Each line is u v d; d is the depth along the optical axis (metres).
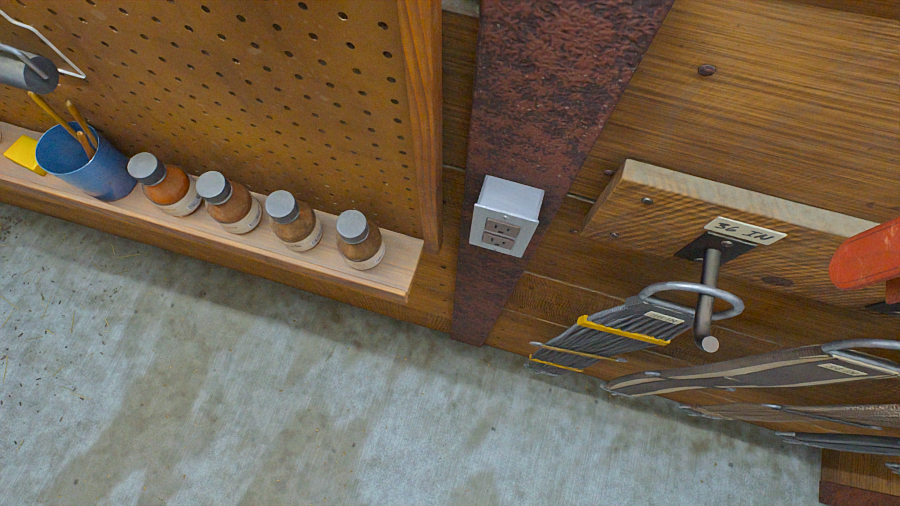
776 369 0.589
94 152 0.639
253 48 0.355
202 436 1.481
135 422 1.492
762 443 1.486
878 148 0.318
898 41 0.249
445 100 0.404
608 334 0.682
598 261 0.638
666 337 0.627
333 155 0.487
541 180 0.455
